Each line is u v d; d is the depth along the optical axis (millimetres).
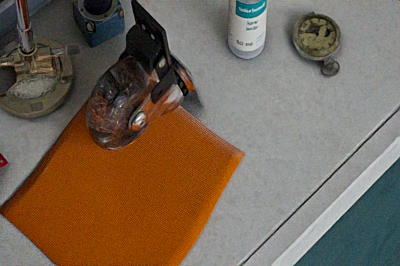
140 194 995
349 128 1031
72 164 1010
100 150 1018
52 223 980
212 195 994
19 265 961
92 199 992
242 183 1002
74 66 1067
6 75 1062
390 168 1075
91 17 1063
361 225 1099
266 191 998
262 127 1032
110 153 1016
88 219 982
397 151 1039
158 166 1009
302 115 1039
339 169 1009
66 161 1012
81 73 1063
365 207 1081
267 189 999
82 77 1061
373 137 1026
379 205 1108
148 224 979
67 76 1052
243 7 1023
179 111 1039
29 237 973
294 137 1026
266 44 1080
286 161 1013
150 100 986
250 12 1027
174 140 1023
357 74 1062
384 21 1094
